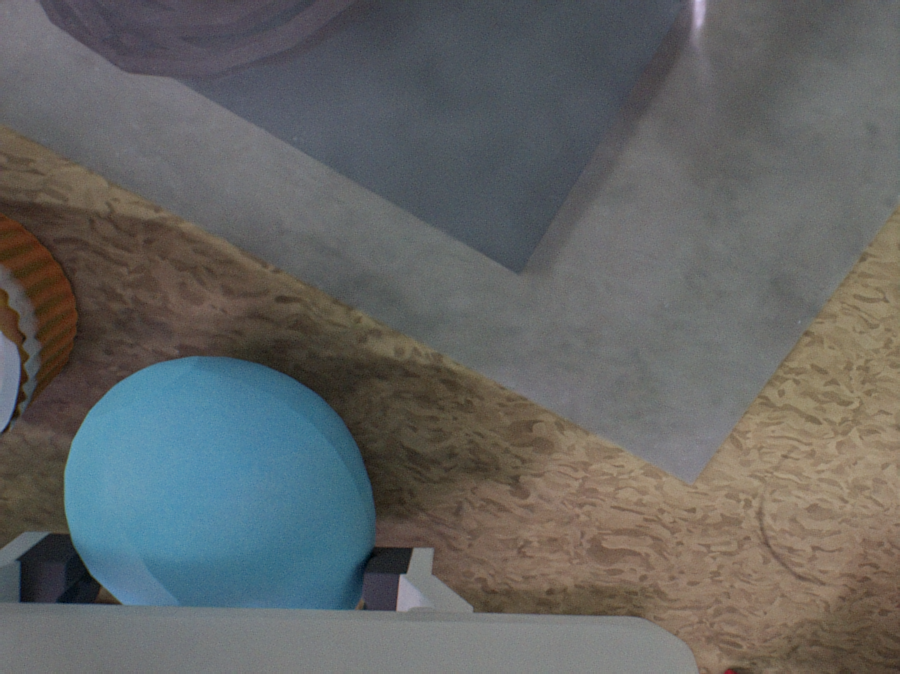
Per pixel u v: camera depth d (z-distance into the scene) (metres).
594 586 0.248
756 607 0.256
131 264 0.200
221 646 0.141
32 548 0.178
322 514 0.181
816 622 0.260
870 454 0.238
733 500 0.240
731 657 0.263
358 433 0.222
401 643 0.150
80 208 0.194
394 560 0.198
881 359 0.227
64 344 0.198
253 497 0.170
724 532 0.244
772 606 0.256
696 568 0.249
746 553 0.248
